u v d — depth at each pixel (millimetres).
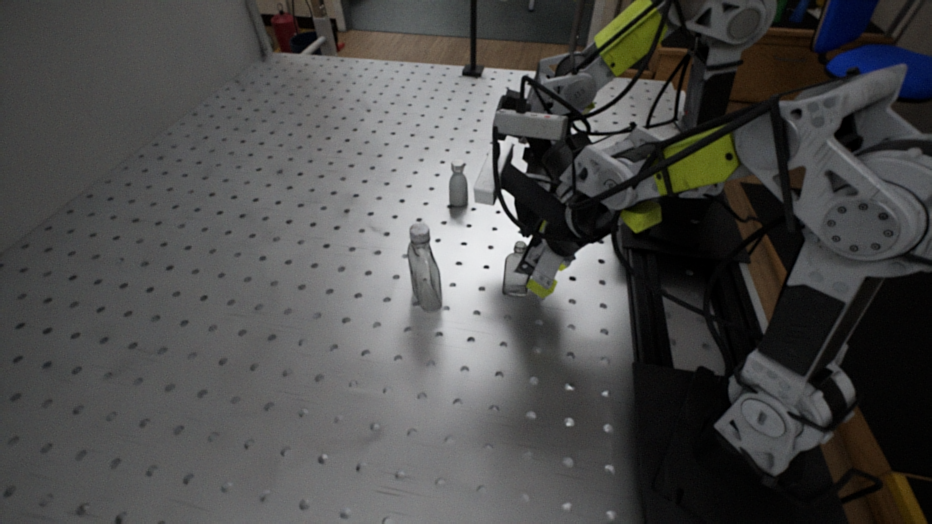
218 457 520
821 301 299
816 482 457
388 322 657
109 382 589
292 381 589
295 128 1062
